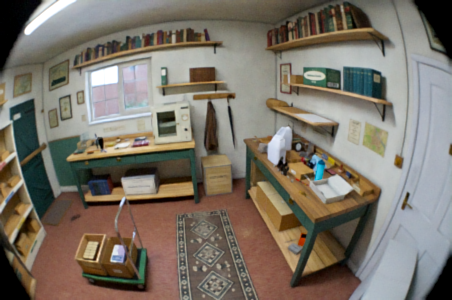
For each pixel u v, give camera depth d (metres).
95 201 2.846
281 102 2.759
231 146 3.413
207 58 2.817
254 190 2.947
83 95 2.532
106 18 1.597
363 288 0.874
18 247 0.980
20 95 1.479
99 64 2.443
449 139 0.520
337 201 1.321
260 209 2.514
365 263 1.362
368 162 1.455
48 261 1.362
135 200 2.968
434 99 0.619
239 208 2.815
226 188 3.148
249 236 2.280
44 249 1.515
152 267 1.786
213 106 3.114
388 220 1.164
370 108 1.348
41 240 1.614
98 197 2.690
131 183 2.739
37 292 0.745
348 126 1.686
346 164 1.741
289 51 2.543
